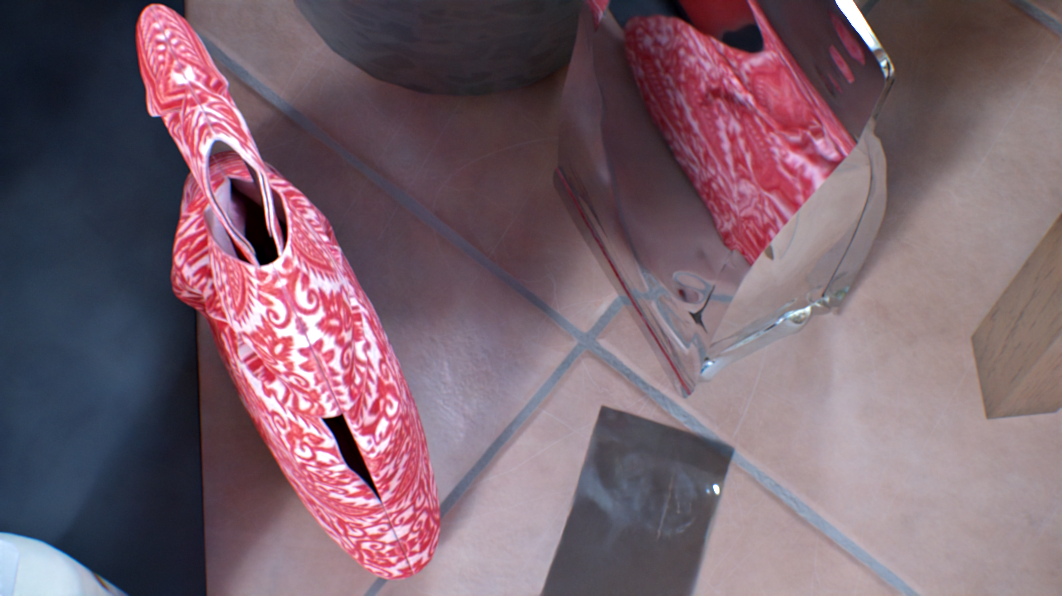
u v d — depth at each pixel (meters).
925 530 0.851
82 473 0.854
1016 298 0.803
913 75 0.931
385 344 0.720
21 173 0.906
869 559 0.846
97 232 0.895
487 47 0.849
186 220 0.739
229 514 0.851
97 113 0.917
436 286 0.890
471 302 0.888
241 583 0.840
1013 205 0.907
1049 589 0.842
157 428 0.862
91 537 0.844
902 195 0.909
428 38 0.835
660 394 0.873
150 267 0.889
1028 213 0.906
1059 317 0.746
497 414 0.869
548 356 0.879
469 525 0.850
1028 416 0.870
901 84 0.930
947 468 0.861
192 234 0.732
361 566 0.843
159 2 0.939
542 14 0.826
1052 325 0.756
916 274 0.894
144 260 0.891
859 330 0.884
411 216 0.903
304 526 0.850
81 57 0.928
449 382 0.874
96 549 0.842
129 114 0.917
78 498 0.850
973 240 0.901
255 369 0.682
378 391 0.704
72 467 0.855
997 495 0.857
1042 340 0.771
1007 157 0.916
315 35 0.936
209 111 0.550
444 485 0.857
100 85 0.923
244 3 0.942
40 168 0.907
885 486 0.858
